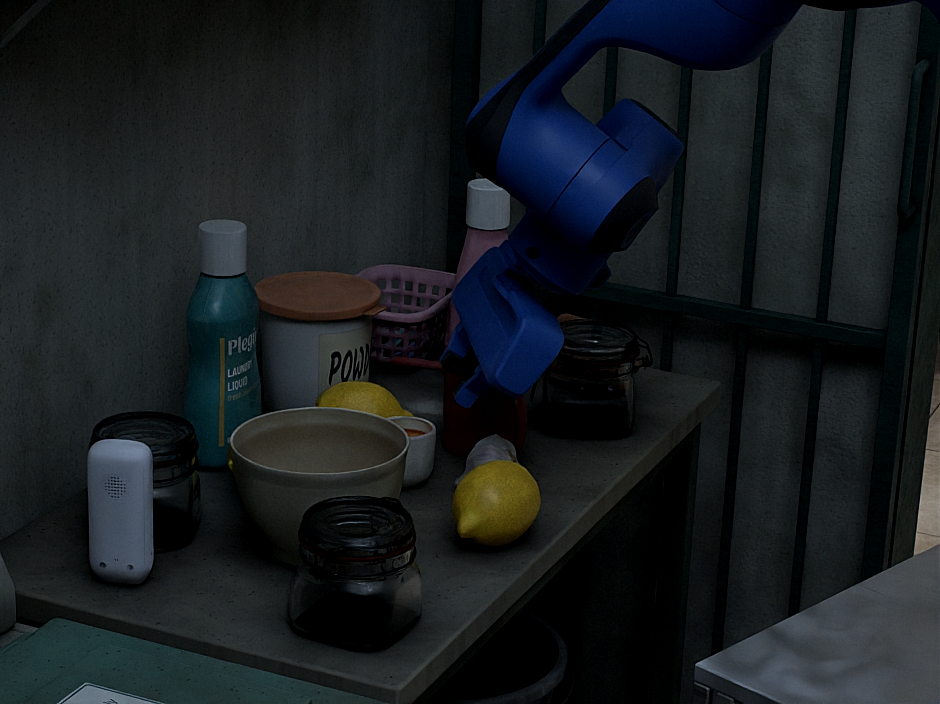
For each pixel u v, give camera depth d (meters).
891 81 2.568
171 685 1.719
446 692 2.718
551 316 2.165
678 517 2.592
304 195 2.567
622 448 2.369
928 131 2.520
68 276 2.155
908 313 2.593
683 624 2.654
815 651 1.866
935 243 2.650
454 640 1.959
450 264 2.822
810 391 2.680
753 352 2.739
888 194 2.610
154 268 2.296
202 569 2.062
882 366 2.675
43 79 2.061
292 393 2.396
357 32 2.615
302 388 2.391
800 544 2.745
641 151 2.076
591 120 2.736
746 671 1.829
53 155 2.097
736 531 2.821
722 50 1.896
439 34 2.785
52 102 2.080
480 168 2.070
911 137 2.484
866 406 2.699
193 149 2.325
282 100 2.480
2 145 2.021
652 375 2.576
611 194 2.030
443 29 2.781
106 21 2.138
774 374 2.736
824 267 2.626
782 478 2.773
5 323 2.074
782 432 2.754
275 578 2.050
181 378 2.386
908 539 2.815
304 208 2.572
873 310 2.659
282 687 1.734
